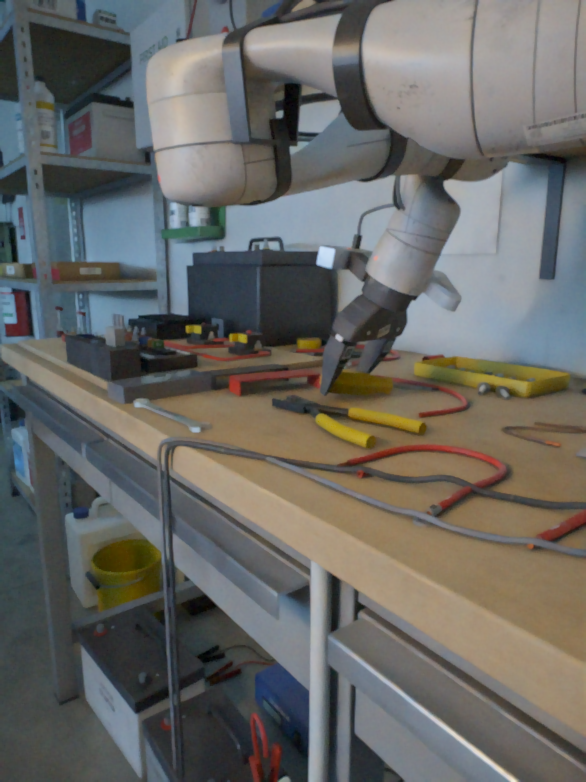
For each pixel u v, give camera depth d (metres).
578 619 0.287
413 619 0.336
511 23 0.280
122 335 0.812
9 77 2.196
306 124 1.326
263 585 0.469
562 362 0.912
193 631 1.711
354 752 0.464
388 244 0.648
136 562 1.826
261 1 1.231
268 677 1.394
